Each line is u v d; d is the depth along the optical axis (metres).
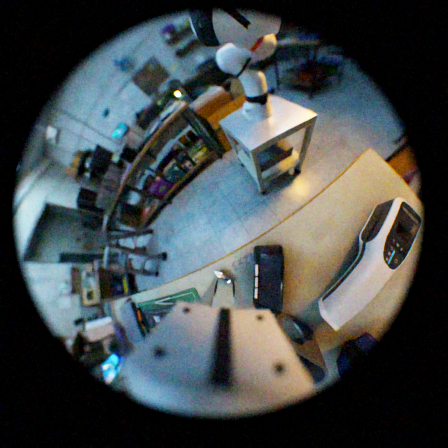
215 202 1.172
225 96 0.839
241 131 0.495
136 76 1.037
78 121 0.976
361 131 0.476
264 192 0.888
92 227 3.099
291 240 0.159
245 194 1.024
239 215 1.007
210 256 1.052
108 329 0.443
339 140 0.619
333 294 0.079
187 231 1.275
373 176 0.091
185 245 1.243
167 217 1.539
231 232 1.006
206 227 1.154
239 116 0.536
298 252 0.149
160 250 1.469
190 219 1.294
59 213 1.936
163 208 1.650
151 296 0.300
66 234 1.994
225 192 1.139
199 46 0.943
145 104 1.660
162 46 0.735
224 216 1.080
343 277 0.084
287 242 0.162
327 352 0.062
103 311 0.708
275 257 0.134
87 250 2.533
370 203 0.093
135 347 0.314
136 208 1.767
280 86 1.104
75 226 2.428
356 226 0.104
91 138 1.442
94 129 1.371
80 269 1.098
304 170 0.784
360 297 0.051
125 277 1.555
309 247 0.141
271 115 0.421
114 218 2.455
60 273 0.734
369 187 0.096
